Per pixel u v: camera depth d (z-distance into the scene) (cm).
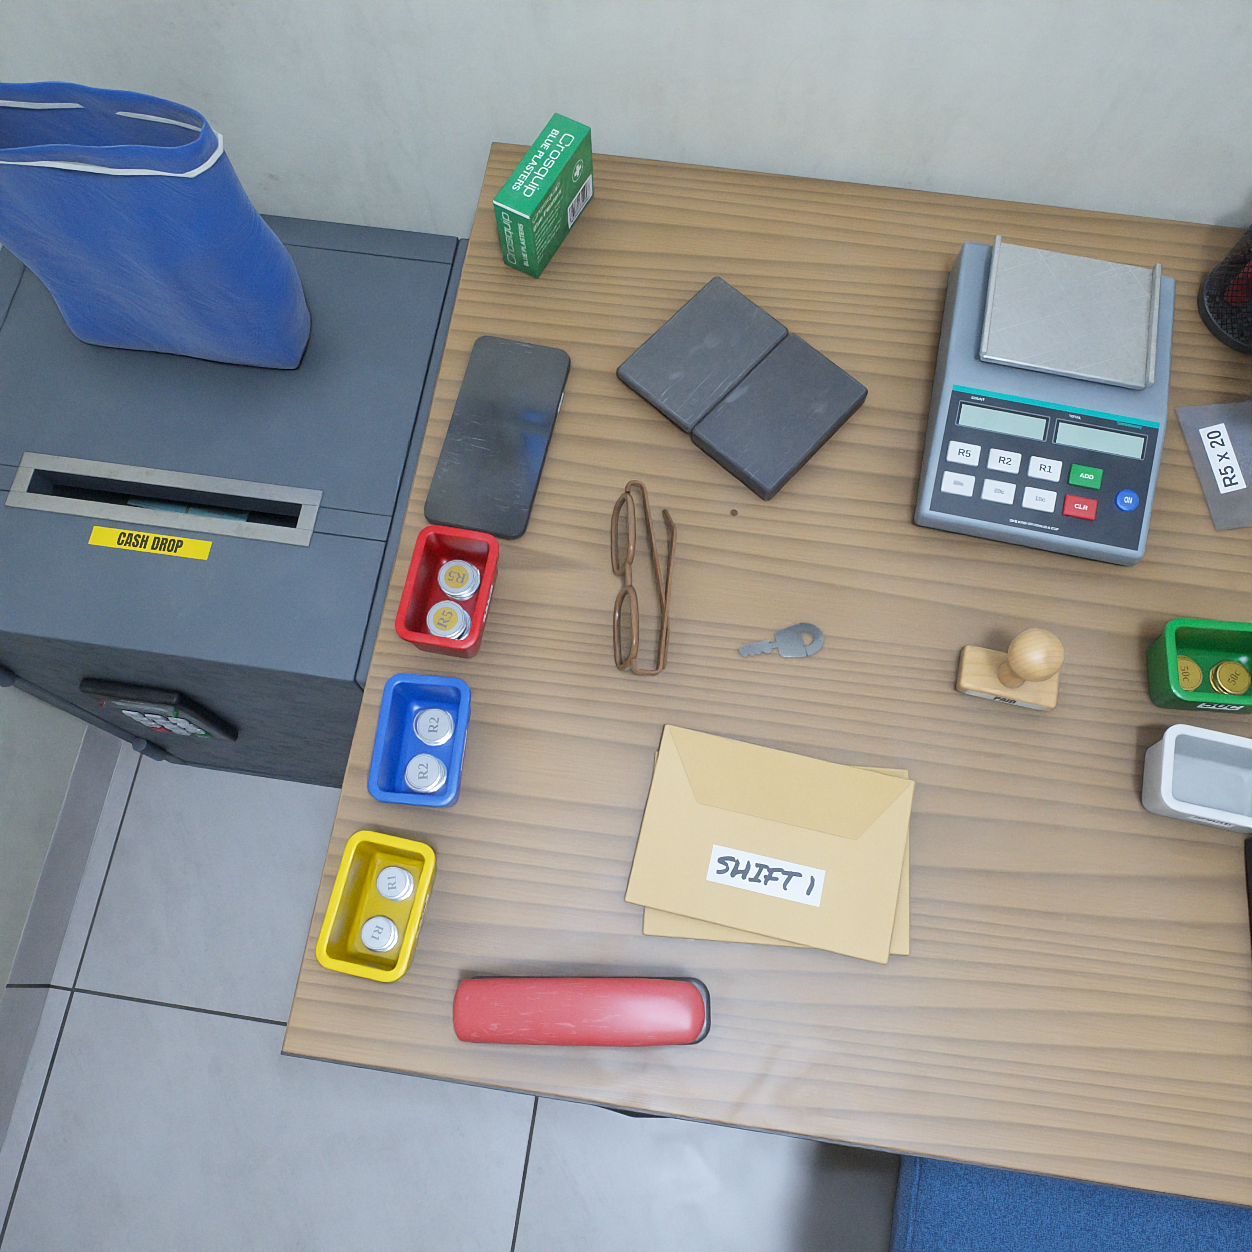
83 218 74.9
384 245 96.1
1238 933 65.2
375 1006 64.2
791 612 72.0
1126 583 72.5
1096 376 71.1
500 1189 127.4
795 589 72.5
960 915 65.6
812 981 64.5
